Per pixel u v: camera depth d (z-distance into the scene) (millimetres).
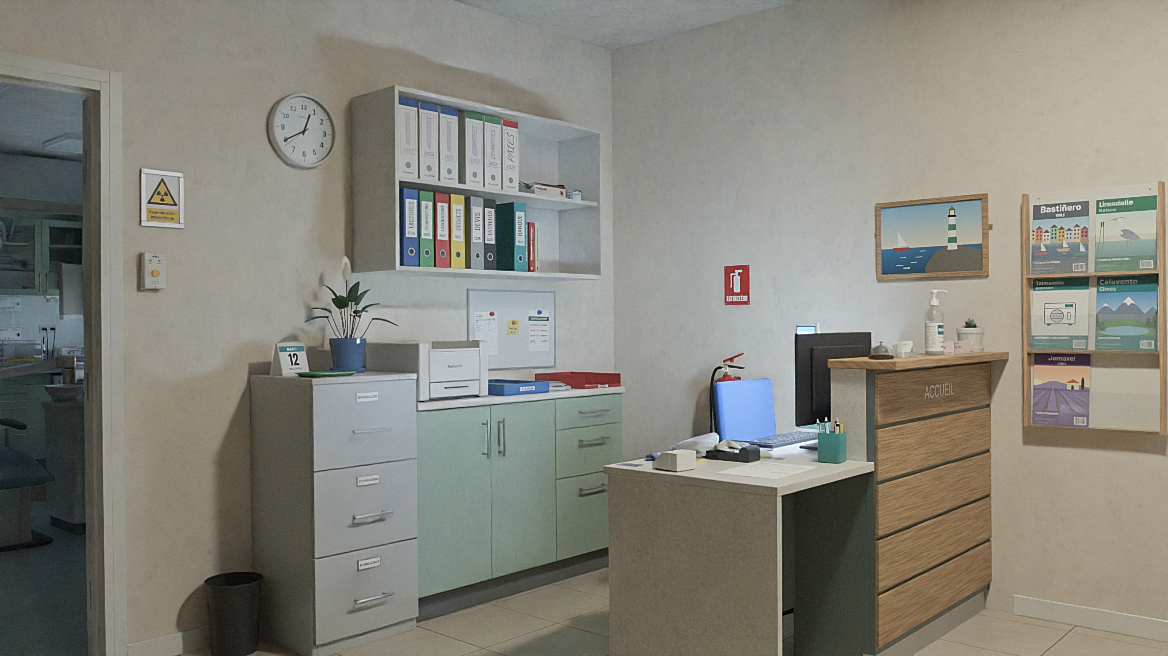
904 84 4196
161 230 3463
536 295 4880
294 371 3675
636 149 5226
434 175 4057
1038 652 3429
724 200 4841
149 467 3425
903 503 3301
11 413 7752
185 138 3531
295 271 3870
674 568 2950
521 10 4649
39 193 8429
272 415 3601
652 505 3008
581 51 5161
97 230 3314
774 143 4642
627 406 5279
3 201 5161
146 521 3415
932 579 3487
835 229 4426
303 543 3460
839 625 3249
